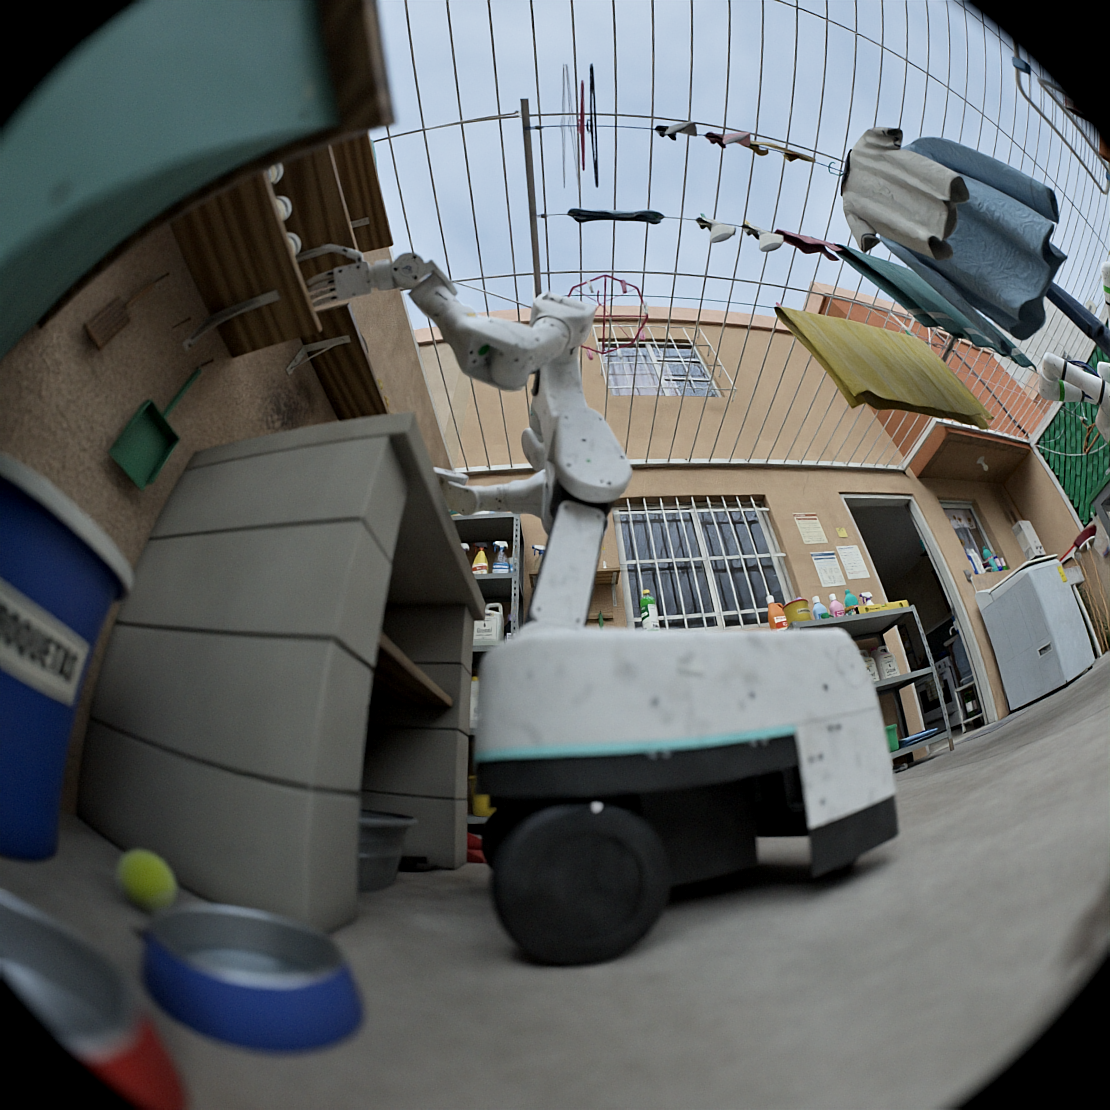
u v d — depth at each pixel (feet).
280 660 1.407
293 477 1.959
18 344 0.662
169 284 1.673
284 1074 0.194
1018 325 1.645
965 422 3.440
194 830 1.001
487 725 1.478
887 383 3.518
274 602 1.551
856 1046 0.204
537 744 1.307
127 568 1.043
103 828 0.896
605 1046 0.447
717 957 0.832
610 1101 0.257
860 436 10.633
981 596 6.867
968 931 0.341
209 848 0.971
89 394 1.261
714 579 8.311
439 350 13.811
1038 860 0.371
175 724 1.236
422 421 7.677
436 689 2.887
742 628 7.677
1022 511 8.559
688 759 1.302
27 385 0.802
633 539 8.958
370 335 5.150
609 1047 0.442
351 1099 0.192
